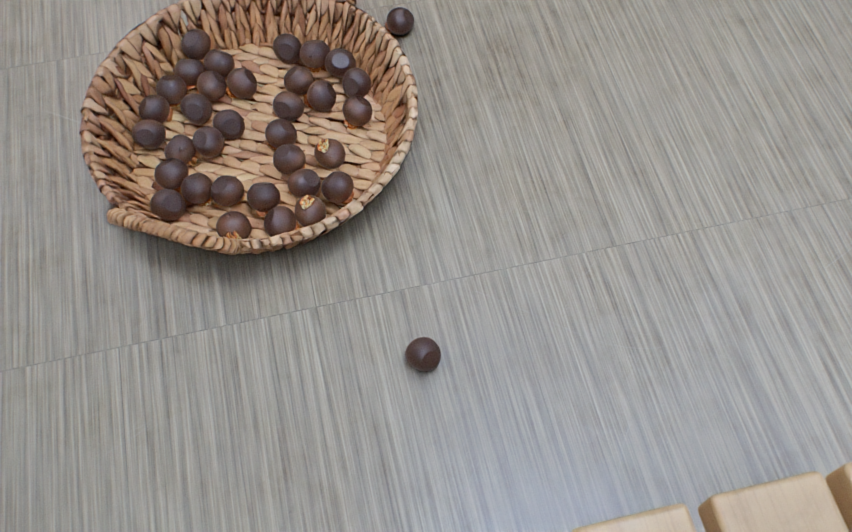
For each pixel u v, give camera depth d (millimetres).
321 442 941
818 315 1021
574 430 951
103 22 1236
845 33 1238
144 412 956
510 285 1037
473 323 1012
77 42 1218
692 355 995
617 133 1148
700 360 992
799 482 475
